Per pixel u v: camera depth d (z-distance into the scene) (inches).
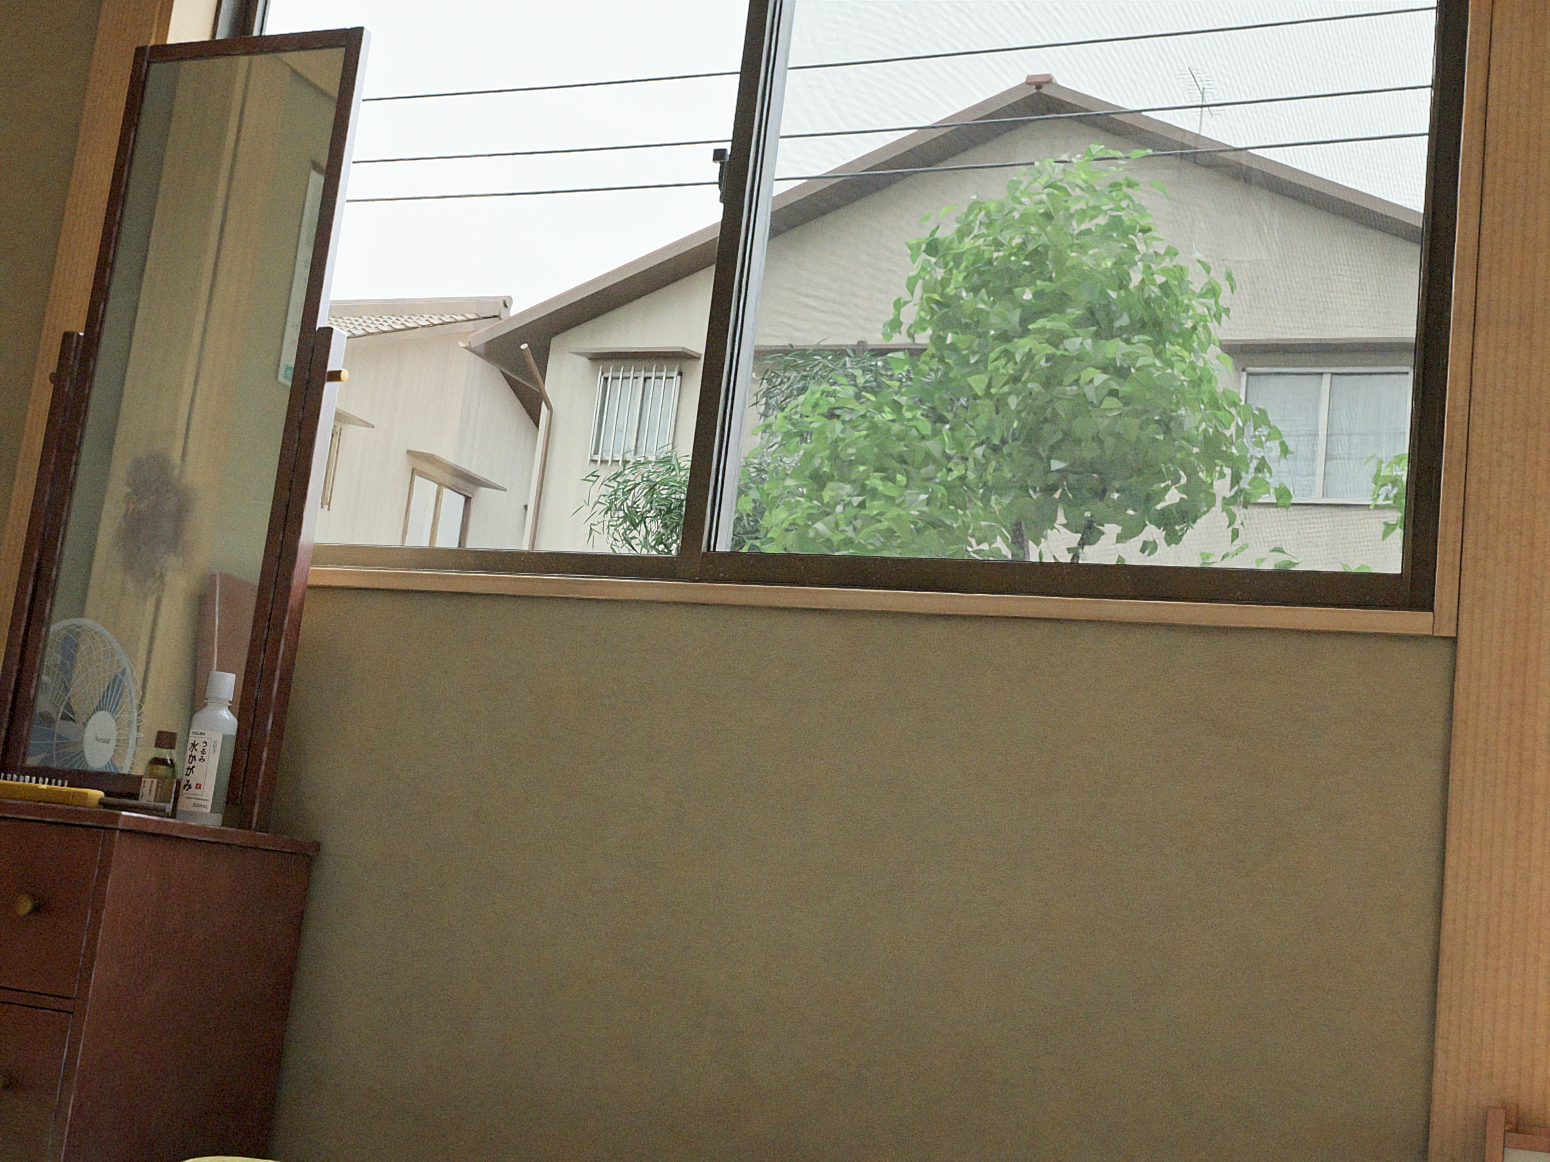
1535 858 74.09
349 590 97.95
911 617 86.18
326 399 97.55
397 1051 91.67
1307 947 77.05
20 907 83.00
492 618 94.42
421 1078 90.90
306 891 94.53
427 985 91.76
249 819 93.80
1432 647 77.51
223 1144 89.68
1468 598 76.90
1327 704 78.62
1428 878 75.85
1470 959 74.25
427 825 93.50
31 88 113.58
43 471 103.25
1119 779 81.23
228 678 92.34
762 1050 84.81
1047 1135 79.44
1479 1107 73.11
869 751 85.68
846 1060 83.29
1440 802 76.24
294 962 93.89
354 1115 91.86
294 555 95.92
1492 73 80.69
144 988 84.68
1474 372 78.57
